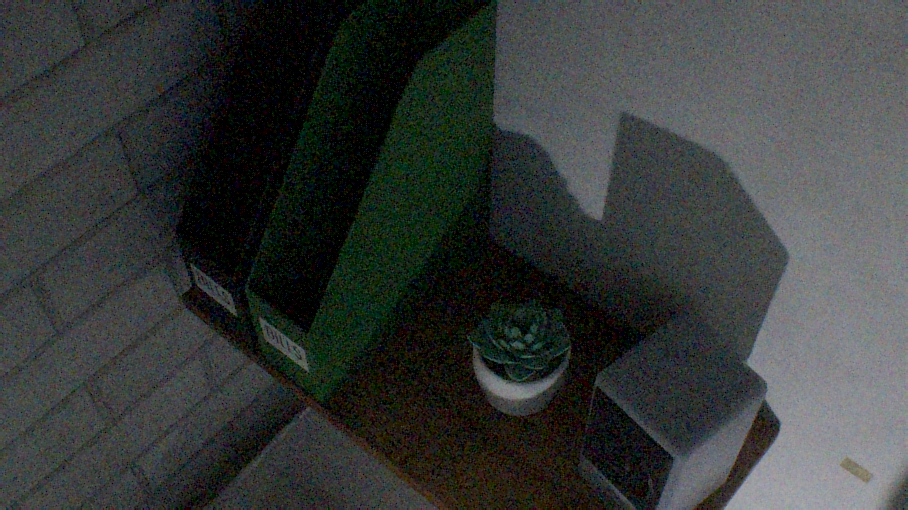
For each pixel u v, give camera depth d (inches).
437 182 34.62
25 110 31.18
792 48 25.99
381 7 32.02
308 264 36.56
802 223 29.53
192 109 36.84
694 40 27.93
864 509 36.13
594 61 31.01
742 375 30.06
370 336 36.71
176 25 34.11
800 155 28.00
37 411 38.99
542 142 35.16
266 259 34.27
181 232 35.73
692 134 30.21
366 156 35.87
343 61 31.92
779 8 25.50
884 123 25.58
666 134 30.93
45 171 33.06
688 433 28.94
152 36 33.55
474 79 32.93
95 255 36.93
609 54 30.40
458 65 31.67
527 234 39.34
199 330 44.48
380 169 31.21
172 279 41.13
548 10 30.94
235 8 35.83
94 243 36.57
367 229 32.50
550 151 35.18
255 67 34.18
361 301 34.74
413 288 37.46
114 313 39.46
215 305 37.61
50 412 39.62
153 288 40.50
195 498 52.04
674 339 30.78
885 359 30.76
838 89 25.85
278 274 35.34
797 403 34.88
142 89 34.45
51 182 33.50
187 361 45.02
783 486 38.57
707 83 28.59
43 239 34.56
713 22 27.12
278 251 34.59
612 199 34.58
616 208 34.75
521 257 40.66
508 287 39.63
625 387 29.80
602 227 35.93
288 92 36.23
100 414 42.16
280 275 35.47
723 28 27.03
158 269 40.12
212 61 36.33
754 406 30.14
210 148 34.57
